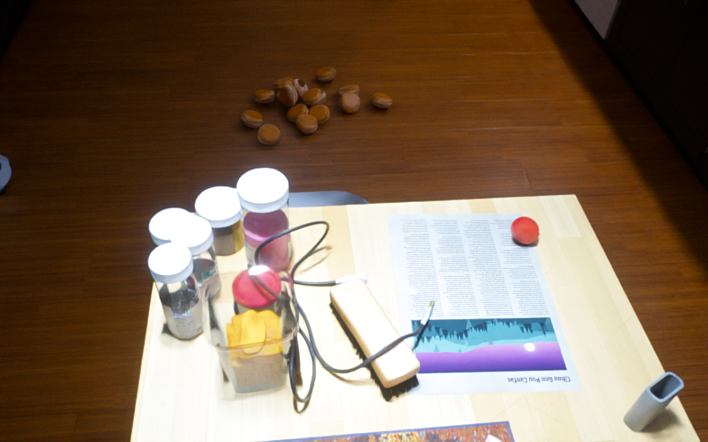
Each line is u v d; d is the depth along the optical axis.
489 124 2.613
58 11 3.140
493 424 0.704
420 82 2.812
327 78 2.738
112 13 3.145
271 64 2.871
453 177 2.373
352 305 0.760
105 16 3.122
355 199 1.354
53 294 1.931
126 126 2.518
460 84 2.812
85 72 2.774
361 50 2.983
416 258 0.872
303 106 2.540
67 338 1.823
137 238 2.103
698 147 2.263
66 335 1.830
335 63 2.896
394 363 0.706
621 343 0.787
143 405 0.706
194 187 2.285
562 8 3.351
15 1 2.798
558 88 2.818
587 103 2.744
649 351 0.780
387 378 0.693
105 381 1.732
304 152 2.444
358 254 0.874
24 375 1.736
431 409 0.715
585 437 0.699
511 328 0.796
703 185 2.388
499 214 0.938
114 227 2.134
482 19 3.236
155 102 2.637
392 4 3.315
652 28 2.509
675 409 0.726
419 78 2.835
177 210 0.816
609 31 2.873
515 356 0.767
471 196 2.304
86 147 2.419
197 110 2.609
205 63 2.858
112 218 2.163
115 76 2.760
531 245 0.897
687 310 1.975
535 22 3.234
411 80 2.820
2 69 2.768
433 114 2.647
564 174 2.408
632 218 2.253
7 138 2.440
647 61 2.561
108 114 2.569
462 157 2.457
